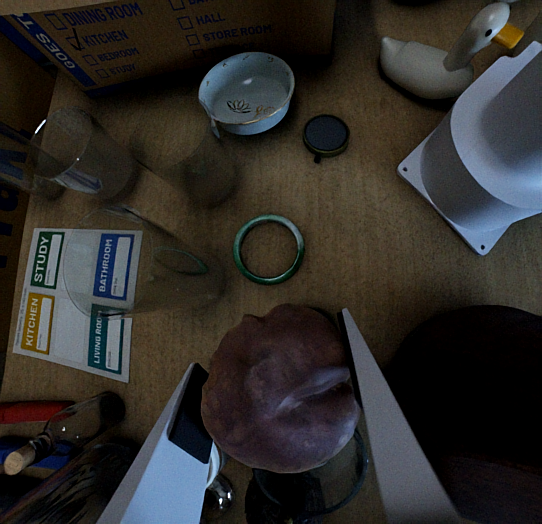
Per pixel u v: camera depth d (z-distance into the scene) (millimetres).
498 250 234
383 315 241
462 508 70
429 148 227
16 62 418
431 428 88
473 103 183
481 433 100
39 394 274
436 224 246
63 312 283
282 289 256
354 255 253
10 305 411
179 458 69
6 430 272
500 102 153
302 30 240
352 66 284
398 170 254
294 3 212
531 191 167
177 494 62
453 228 242
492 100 166
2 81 398
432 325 183
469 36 184
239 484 232
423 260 243
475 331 141
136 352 265
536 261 227
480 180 174
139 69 285
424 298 238
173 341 262
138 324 269
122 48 254
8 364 285
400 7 290
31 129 442
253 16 225
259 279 248
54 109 338
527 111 134
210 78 250
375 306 243
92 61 268
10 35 1183
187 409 80
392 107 270
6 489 245
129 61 271
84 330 276
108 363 265
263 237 266
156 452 64
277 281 247
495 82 183
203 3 212
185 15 222
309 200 266
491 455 72
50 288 289
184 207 282
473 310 161
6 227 405
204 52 267
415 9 287
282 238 264
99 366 266
